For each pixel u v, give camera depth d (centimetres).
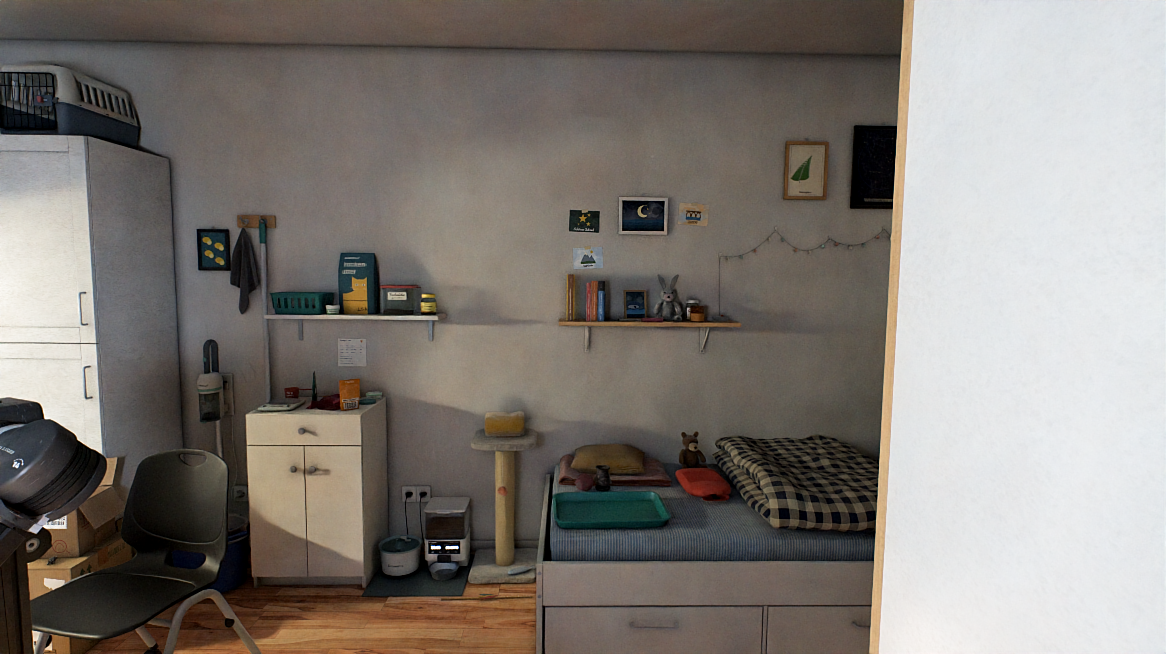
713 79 298.7
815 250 307.1
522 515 315.5
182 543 209.0
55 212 245.5
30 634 88.2
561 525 224.5
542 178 300.9
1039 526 30.1
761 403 313.3
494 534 316.1
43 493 75.1
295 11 254.8
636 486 270.9
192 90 293.6
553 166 300.6
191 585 192.6
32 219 245.6
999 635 32.8
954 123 37.0
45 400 251.9
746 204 304.3
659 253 305.4
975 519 34.8
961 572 36.0
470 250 303.2
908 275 41.8
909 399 41.6
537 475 313.9
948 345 37.4
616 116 299.2
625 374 310.4
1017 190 31.7
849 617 219.7
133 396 271.2
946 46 37.8
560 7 248.4
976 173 34.9
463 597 268.7
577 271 305.3
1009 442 32.2
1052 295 29.4
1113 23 26.2
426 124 297.5
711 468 297.7
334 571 274.9
